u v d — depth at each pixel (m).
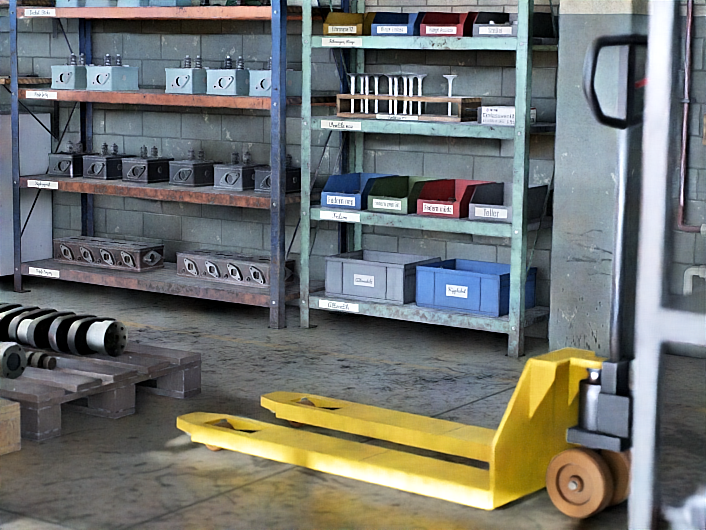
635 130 5.775
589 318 5.888
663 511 4.021
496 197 6.294
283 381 5.518
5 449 4.496
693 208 5.968
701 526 1.787
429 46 6.072
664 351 2.339
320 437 4.399
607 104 5.745
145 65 7.478
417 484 4.031
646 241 2.305
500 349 6.157
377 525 3.872
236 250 7.286
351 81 6.734
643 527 2.361
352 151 6.791
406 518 3.933
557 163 5.890
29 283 7.685
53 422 4.688
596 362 3.933
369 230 6.841
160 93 6.788
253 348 6.112
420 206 6.235
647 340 2.322
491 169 6.456
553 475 3.974
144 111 7.515
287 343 6.223
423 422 4.591
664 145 2.272
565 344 5.959
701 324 2.266
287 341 6.266
